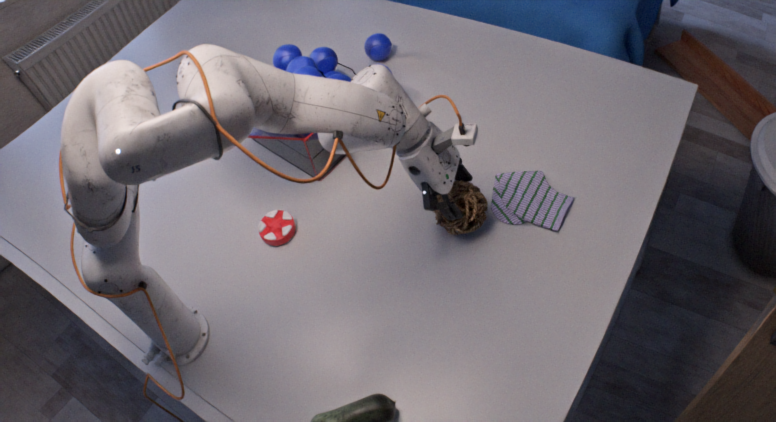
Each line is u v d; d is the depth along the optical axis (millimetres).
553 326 987
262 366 952
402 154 968
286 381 934
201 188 1229
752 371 917
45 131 1403
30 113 1961
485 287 1045
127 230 797
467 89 1388
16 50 1813
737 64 2665
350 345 979
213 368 947
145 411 1664
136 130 560
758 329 828
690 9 2977
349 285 1059
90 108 613
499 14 2137
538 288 1038
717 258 1974
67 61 1924
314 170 1196
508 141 1273
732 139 2343
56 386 1718
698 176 2222
